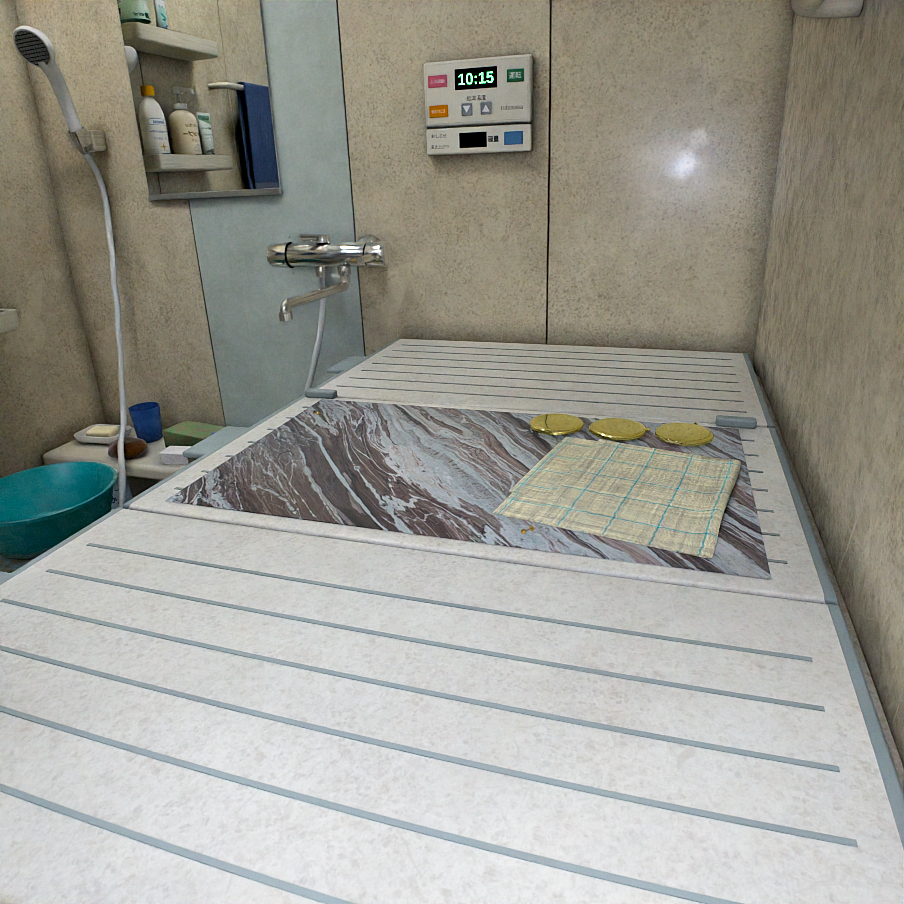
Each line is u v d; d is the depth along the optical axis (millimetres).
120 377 1513
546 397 993
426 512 661
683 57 1072
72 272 1616
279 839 334
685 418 890
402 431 876
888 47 517
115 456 1516
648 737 388
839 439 590
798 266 847
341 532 632
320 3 1208
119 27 1341
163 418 1702
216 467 784
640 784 358
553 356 1215
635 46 1086
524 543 599
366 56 1221
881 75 533
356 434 871
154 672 455
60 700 430
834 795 344
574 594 526
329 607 521
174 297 1552
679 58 1074
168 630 498
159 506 695
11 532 1158
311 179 1343
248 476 757
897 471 439
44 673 455
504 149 1194
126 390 1705
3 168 1414
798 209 874
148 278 1554
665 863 314
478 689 431
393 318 1404
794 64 975
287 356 1518
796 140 921
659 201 1166
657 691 423
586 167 1181
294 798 356
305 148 1322
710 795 349
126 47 1347
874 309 517
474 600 523
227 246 1459
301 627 498
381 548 602
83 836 336
